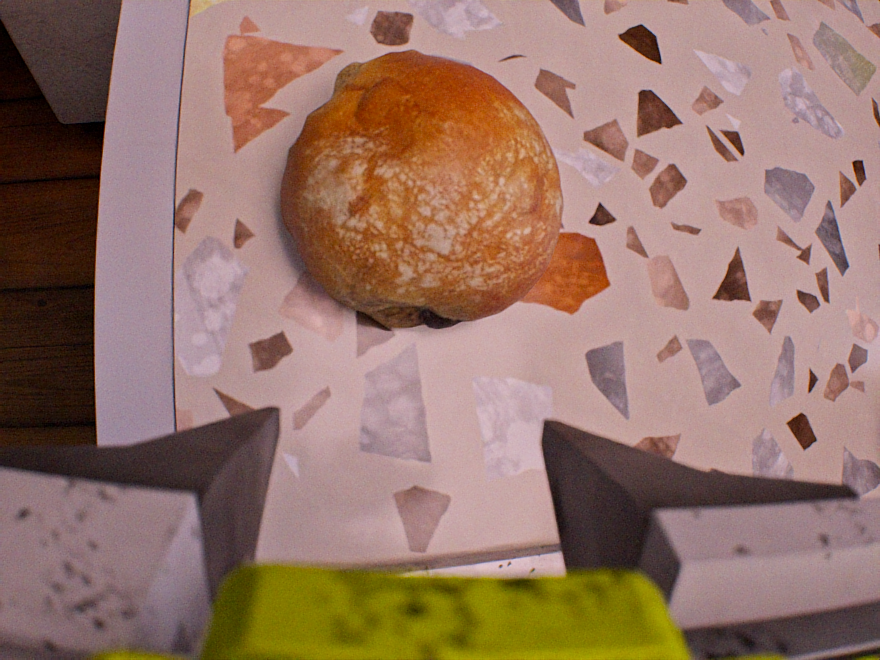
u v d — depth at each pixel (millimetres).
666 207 297
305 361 246
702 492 89
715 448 287
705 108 312
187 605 71
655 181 297
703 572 70
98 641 51
